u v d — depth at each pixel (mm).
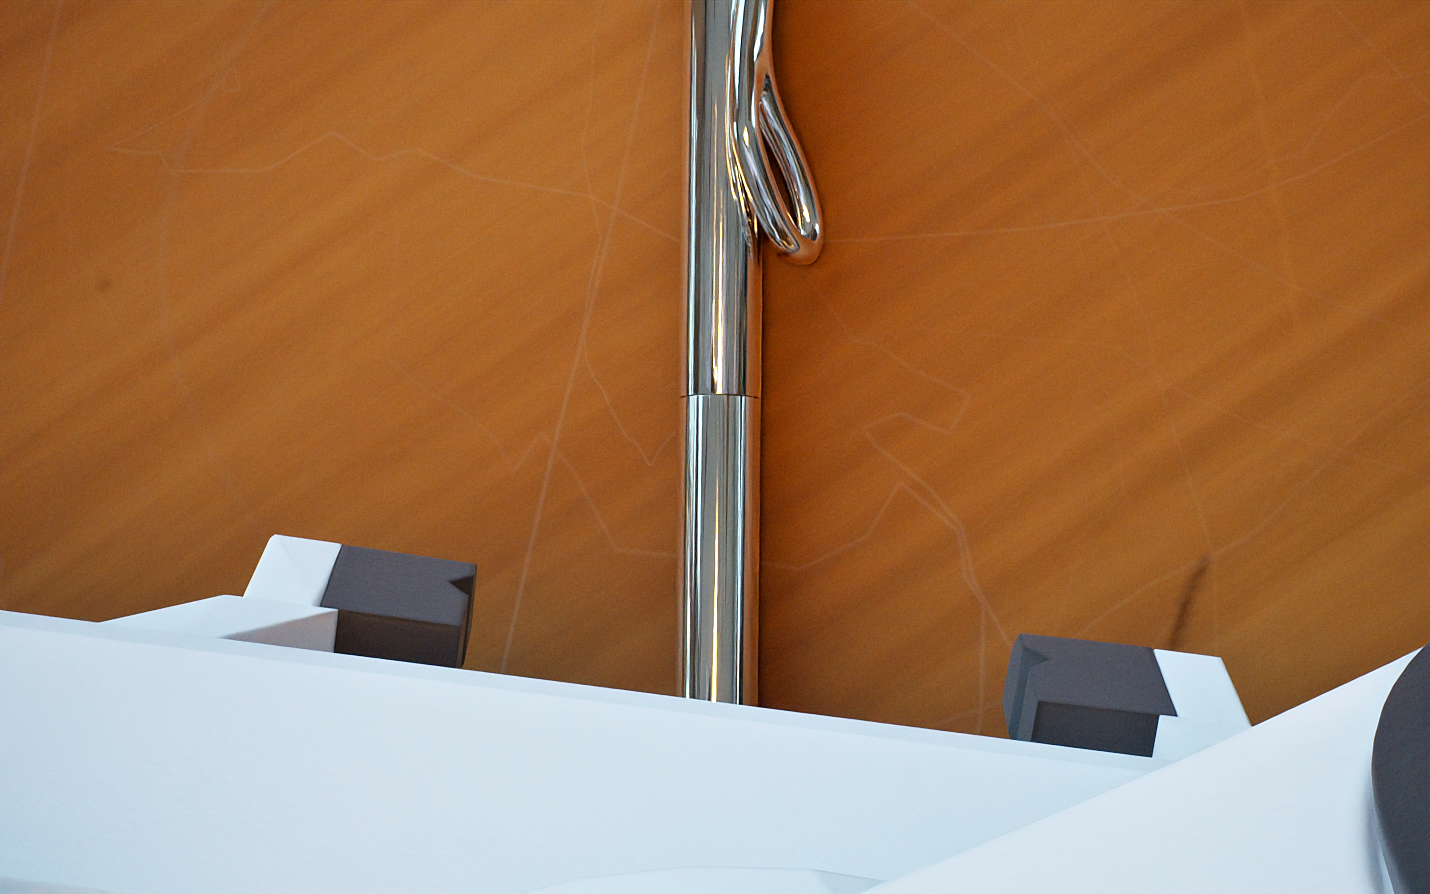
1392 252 292
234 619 212
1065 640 234
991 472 298
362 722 174
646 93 311
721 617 295
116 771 164
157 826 158
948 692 297
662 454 306
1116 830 80
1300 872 74
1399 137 293
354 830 161
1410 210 292
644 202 309
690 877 128
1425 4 294
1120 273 298
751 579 297
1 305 324
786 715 185
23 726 168
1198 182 297
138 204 321
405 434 312
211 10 322
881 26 306
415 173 315
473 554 309
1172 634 293
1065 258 299
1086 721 221
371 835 161
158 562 316
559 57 313
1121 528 295
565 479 308
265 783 165
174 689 175
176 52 322
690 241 301
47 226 323
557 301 310
